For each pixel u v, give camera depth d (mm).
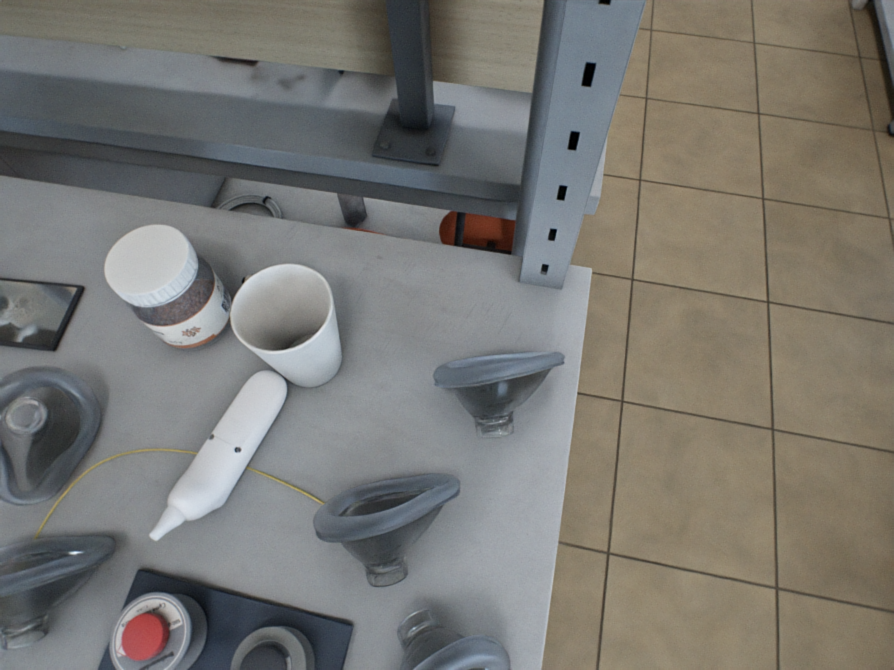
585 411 1261
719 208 1499
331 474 452
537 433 462
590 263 1434
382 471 452
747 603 1077
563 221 437
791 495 1163
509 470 449
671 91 1702
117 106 624
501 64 530
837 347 1309
